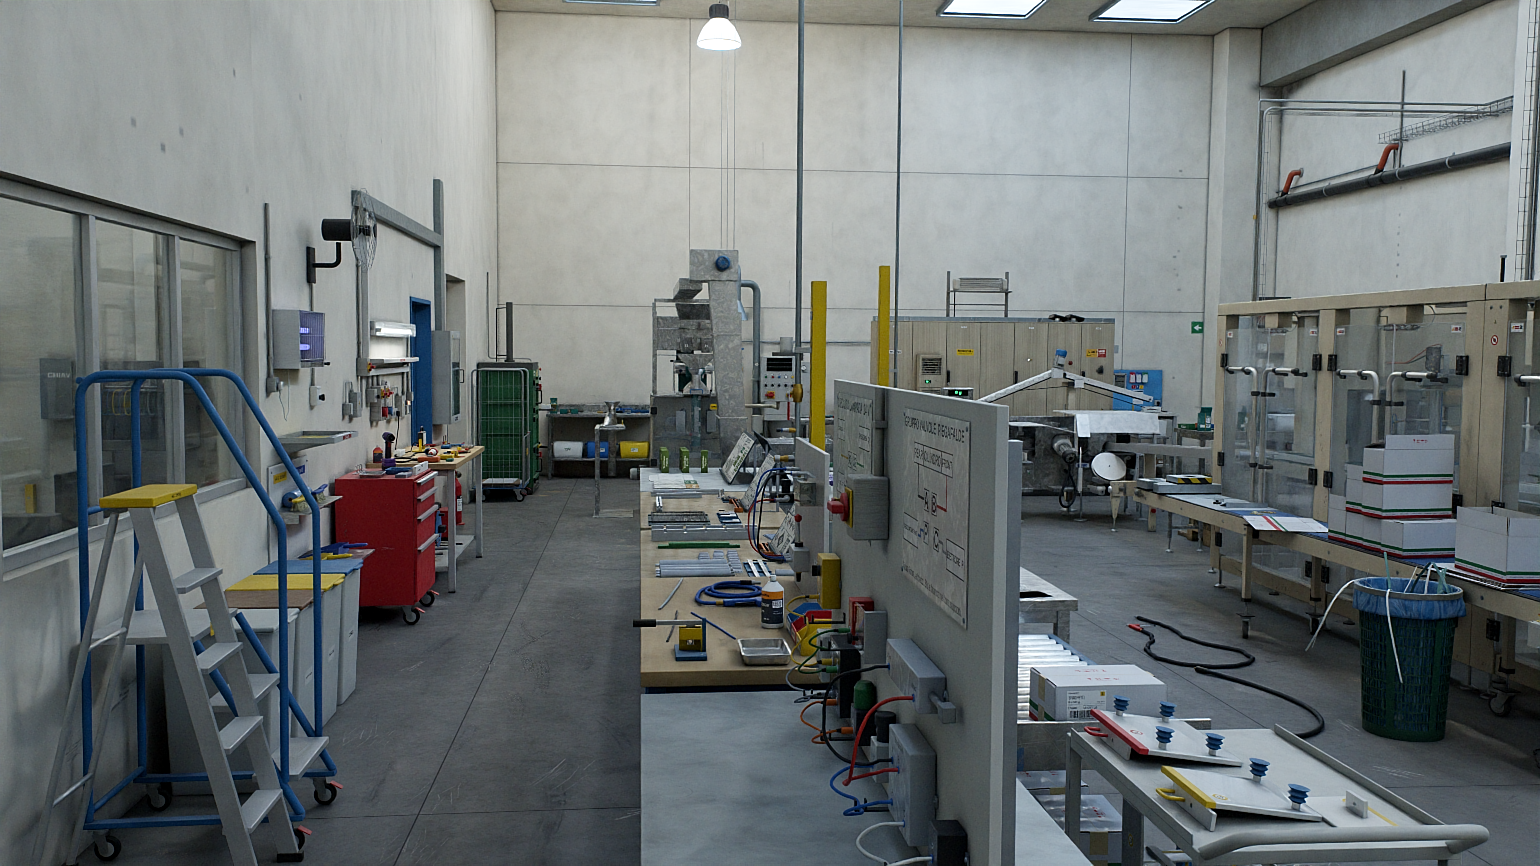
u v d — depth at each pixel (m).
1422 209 14.200
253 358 6.289
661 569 4.696
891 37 17.094
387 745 5.491
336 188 7.899
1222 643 7.542
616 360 16.980
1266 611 8.488
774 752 2.718
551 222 16.774
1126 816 2.905
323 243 7.572
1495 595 5.569
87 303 4.566
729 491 7.691
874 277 17.279
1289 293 17.044
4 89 3.815
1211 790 2.431
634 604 8.518
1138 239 17.637
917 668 2.031
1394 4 14.206
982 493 1.779
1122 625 8.004
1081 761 2.895
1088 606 8.587
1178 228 17.688
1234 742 2.858
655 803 2.410
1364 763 5.378
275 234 6.583
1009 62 17.286
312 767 5.205
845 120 17.100
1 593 3.792
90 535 4.557
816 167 17.099
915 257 17.321
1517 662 6.180
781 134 17.021
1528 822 4.738
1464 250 13.487
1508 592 5.488
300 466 7.014
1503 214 12.896
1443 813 4.813
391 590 7.780
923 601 2.148
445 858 4.290
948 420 1.965
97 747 4.141
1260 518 7.740
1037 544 11.310
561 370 16.912
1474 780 5.189
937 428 2.037
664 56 16.792
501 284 16.757
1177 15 16.495
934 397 2.069
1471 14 13.416
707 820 2.326
